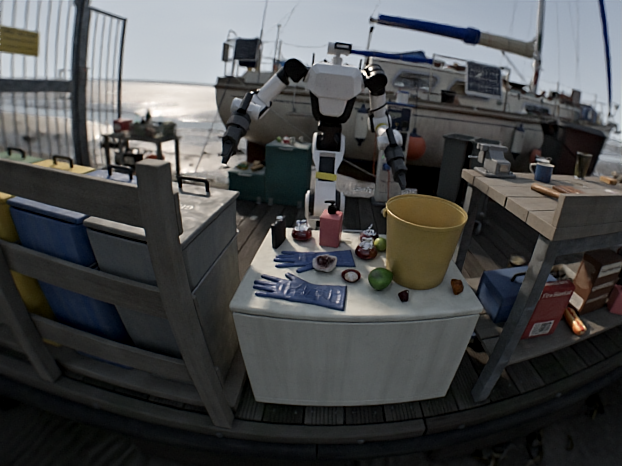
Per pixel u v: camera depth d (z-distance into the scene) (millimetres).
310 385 636
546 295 759
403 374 682
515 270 1057
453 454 948
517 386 777
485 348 771
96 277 402
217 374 505
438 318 656
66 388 388
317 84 1180
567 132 2427
